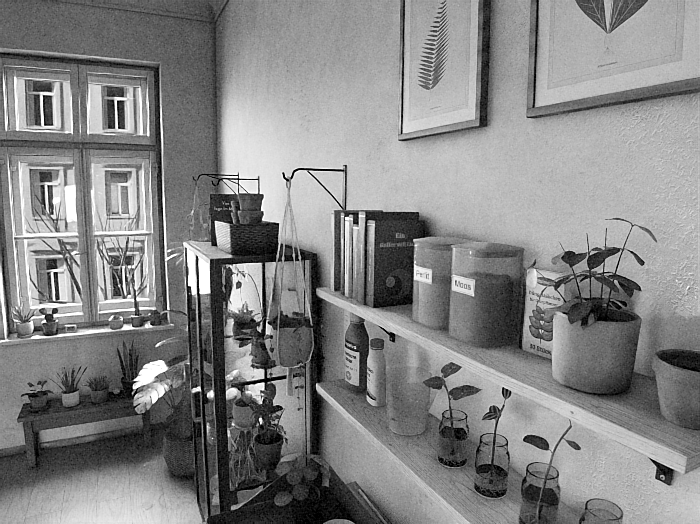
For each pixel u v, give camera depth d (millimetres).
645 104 703
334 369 1821
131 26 3247
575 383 662
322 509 1470
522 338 848
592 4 751
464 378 1128
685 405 544
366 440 1609
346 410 1271
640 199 720
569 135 830
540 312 812
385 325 1055
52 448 3349
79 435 3441
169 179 3502
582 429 836
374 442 1130
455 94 1076
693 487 663
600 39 744
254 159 2682
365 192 1523
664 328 696
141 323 3548
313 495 1422
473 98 1023
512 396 989
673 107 665
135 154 3480
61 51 3078
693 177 647
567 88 808
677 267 675
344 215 1276
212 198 2065
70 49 3100
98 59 3252
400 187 1337
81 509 2693
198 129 3547
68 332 3338
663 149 683
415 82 1213
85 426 3453
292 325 1575
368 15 1444
